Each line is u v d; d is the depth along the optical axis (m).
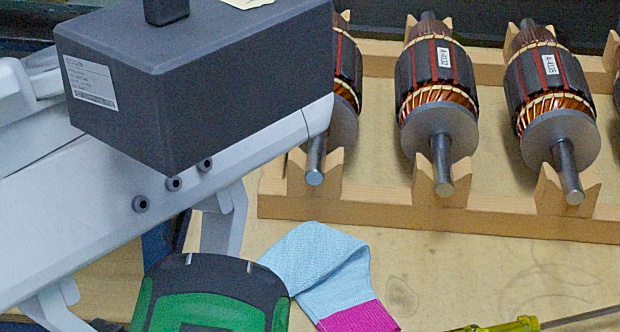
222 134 0.245
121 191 0.308
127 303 1.530
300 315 0.734
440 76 0.843
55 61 0.298
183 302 0.294
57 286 0.302
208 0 0.260
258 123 0.255
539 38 0.934
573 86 0.845
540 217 0.807
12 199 0.282
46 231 0.290
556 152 0.820
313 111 0.369
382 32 1.707
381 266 0.784
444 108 0.811
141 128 0.235
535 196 0.818
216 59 0.234
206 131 0.240
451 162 0.798
